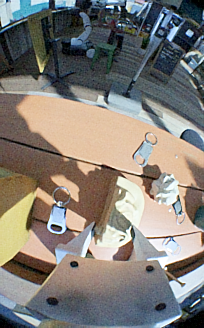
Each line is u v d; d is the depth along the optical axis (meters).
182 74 2.127
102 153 0.218
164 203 0.194
